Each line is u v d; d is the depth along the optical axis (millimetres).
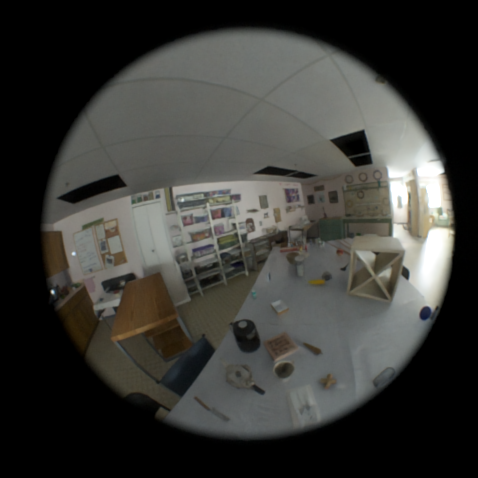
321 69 282
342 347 402
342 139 1234
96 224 1429
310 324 671
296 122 968
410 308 314
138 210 1748
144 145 809
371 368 196
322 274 1091
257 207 3617
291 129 1108
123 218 1806
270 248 3419
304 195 4860
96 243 1445
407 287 469
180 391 317
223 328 1533
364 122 720
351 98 460
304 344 510
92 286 1264
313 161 2256
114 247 1686
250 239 3512
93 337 750
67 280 853
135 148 779
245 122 939
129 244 1894
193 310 1990
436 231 1389
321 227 4196
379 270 570
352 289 741
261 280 1369
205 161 1643
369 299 621
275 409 195
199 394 277
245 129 1058
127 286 1014
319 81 395
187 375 427
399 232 2841
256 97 620
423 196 1489
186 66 249
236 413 189
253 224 3513
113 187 1238
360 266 1062
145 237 1841
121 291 1338
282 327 692
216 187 2918
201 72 323
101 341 779
